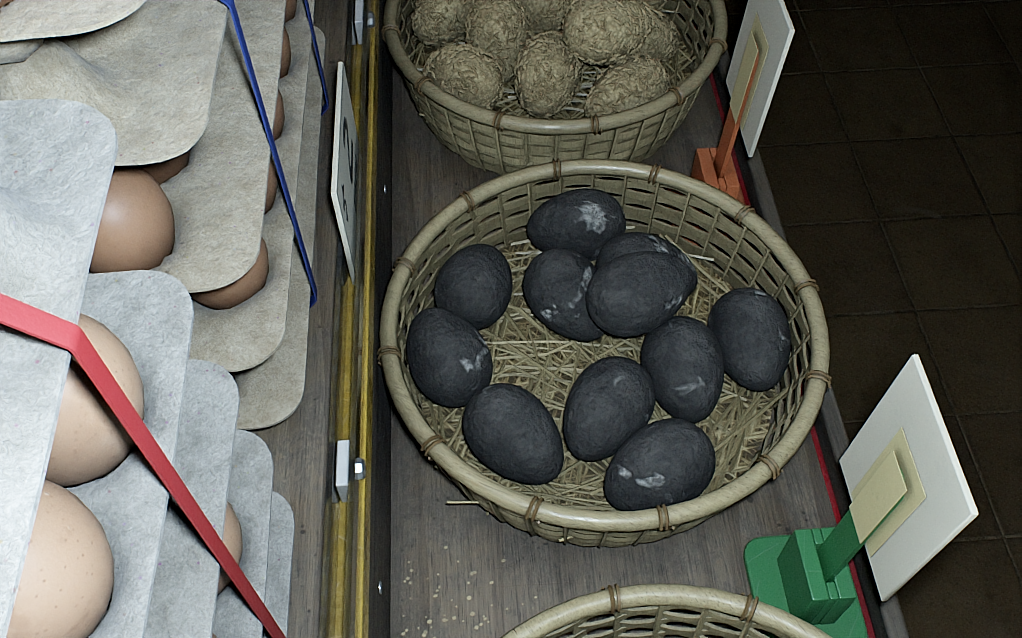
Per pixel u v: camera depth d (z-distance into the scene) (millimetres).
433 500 583
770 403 577
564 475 558
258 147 404
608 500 525
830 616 518
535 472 524
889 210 1699
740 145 734
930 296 1587
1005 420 1449
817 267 1626
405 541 568
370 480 480
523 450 520
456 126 701
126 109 320
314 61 598
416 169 746
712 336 559
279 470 463
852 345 1532
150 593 239
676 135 765
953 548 1332
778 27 553
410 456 601
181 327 284
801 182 1741
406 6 765
